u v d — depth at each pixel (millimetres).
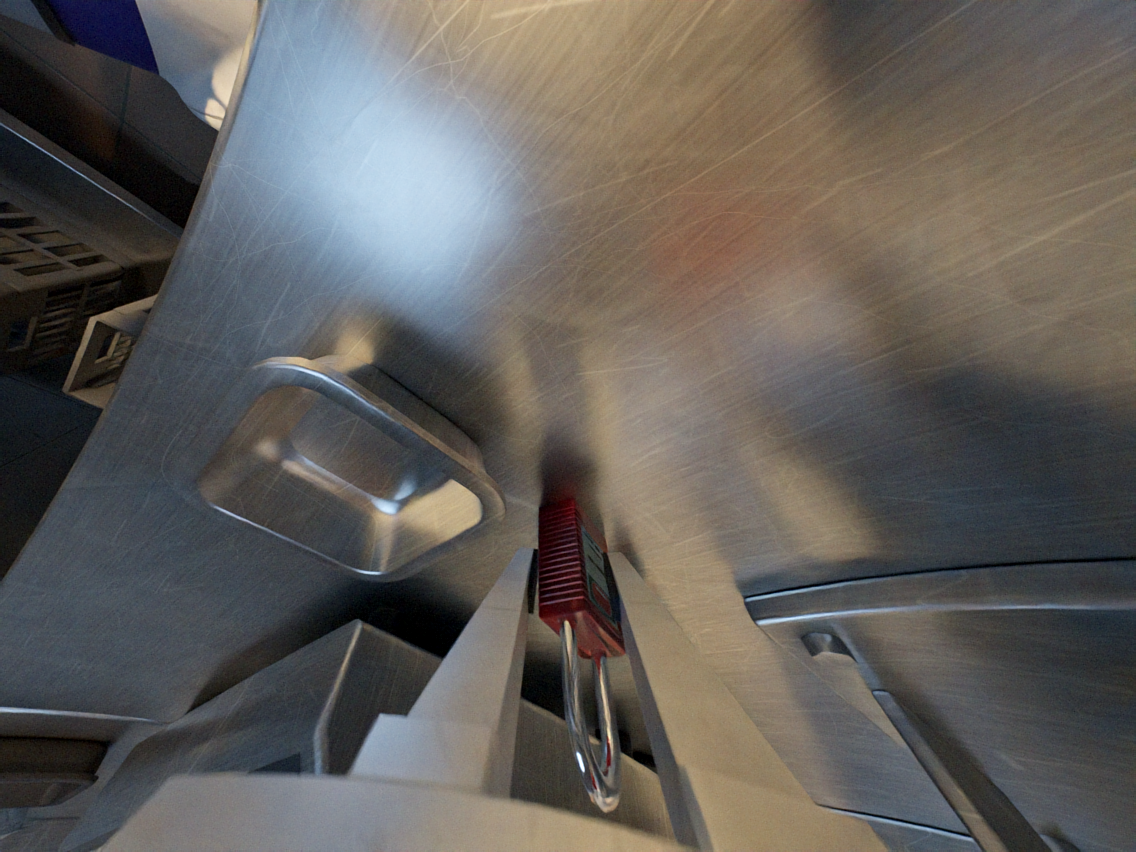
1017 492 131
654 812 299
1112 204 86
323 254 106
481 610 110
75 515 203
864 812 333
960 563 154
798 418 123
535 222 95
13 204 784
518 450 147
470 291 108
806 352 109
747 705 266
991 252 91
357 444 148
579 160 86
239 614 271
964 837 309
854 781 303
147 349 134
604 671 133
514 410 134
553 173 88
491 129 84
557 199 91
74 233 816
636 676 99
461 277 106
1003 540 144
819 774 310
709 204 89
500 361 122
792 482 141
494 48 76
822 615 169
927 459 127
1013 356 105
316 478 160
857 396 116
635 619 105
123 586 251
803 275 96
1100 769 196
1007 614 148
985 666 169
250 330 125
